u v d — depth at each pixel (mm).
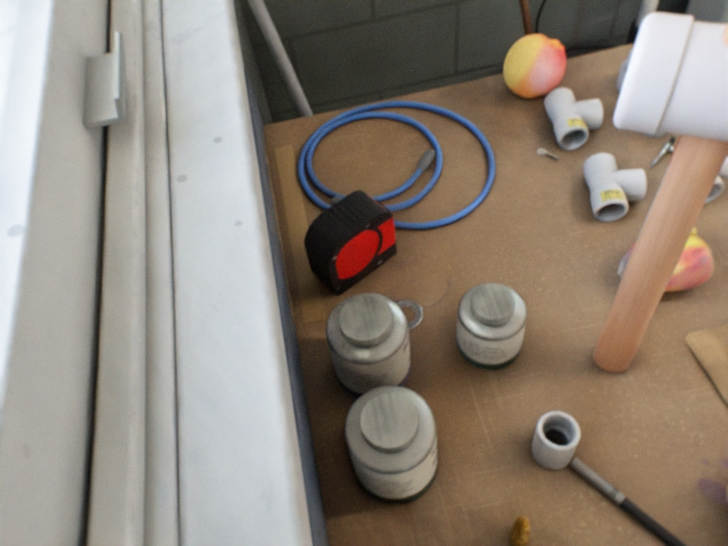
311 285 743
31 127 312
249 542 264
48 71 339
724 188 763
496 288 624
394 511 592
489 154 823
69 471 265
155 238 361
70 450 269
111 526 259
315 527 505
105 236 347
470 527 578
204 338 321
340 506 600
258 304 329
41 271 278
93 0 449
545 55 824
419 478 557
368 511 595
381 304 602
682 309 680
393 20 1595
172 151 401
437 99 901
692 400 625
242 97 427
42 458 246
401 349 600
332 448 631
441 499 594
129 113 402
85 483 277
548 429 595
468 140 850
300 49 1608
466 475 604
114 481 269
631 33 1585
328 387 668
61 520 251
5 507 217
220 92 428
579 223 756
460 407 642
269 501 272
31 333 258
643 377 642
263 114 1441
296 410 559
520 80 841
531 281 717
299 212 808
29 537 228
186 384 307
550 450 568
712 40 370
